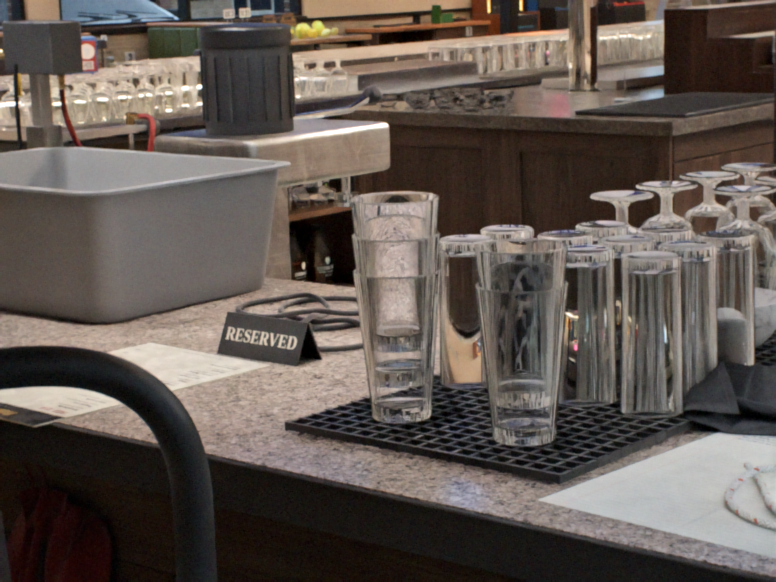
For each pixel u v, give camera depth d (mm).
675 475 1565
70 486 2298
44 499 2302
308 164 2738
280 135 2703
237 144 2657
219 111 2725
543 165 5655
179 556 1271
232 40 2691
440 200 5948
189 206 2369
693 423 1710
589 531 1421
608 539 1400
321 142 2756
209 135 2735
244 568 2113
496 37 10375
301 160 2725
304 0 15848
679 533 1409
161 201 2327
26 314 2394
